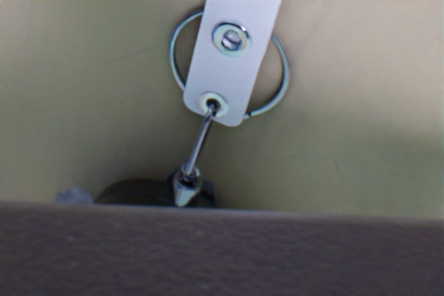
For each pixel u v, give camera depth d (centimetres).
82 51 16.0
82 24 15.6
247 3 13.2
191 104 14.9
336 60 13.8
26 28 16.3
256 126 15.2
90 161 17.5
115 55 15.7
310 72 14.1
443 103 13.3
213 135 15.7
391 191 14.7
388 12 12.9
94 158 17.4
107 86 16.2
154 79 15.6
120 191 16.4
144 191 16.1
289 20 13.7
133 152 16.8
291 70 14.2
